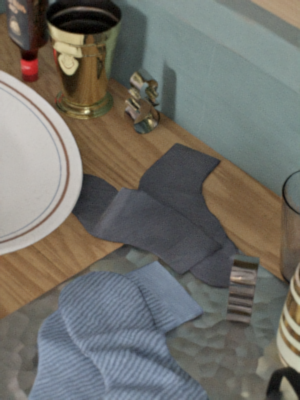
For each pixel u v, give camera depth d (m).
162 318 0.989
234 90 1.116
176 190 1.129
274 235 1.089
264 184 1.144
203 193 1.134
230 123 1.145
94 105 1.225
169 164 1.165
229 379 0.944
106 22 1.211
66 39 1.147
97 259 1.053
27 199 1.096
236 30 0.710
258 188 1.144
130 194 1.077
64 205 1.072
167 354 0.948
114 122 1.223
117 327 0.973
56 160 1.134
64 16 1.207
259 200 1.129
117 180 1.145
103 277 1.023
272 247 1.075
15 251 1.057
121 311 0.987
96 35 1.142
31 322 0.986
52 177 1.115
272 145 1.106
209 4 0.721
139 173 1.155
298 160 1.083
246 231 1.092
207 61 1.130
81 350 0.939
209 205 1.120
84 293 1.003
